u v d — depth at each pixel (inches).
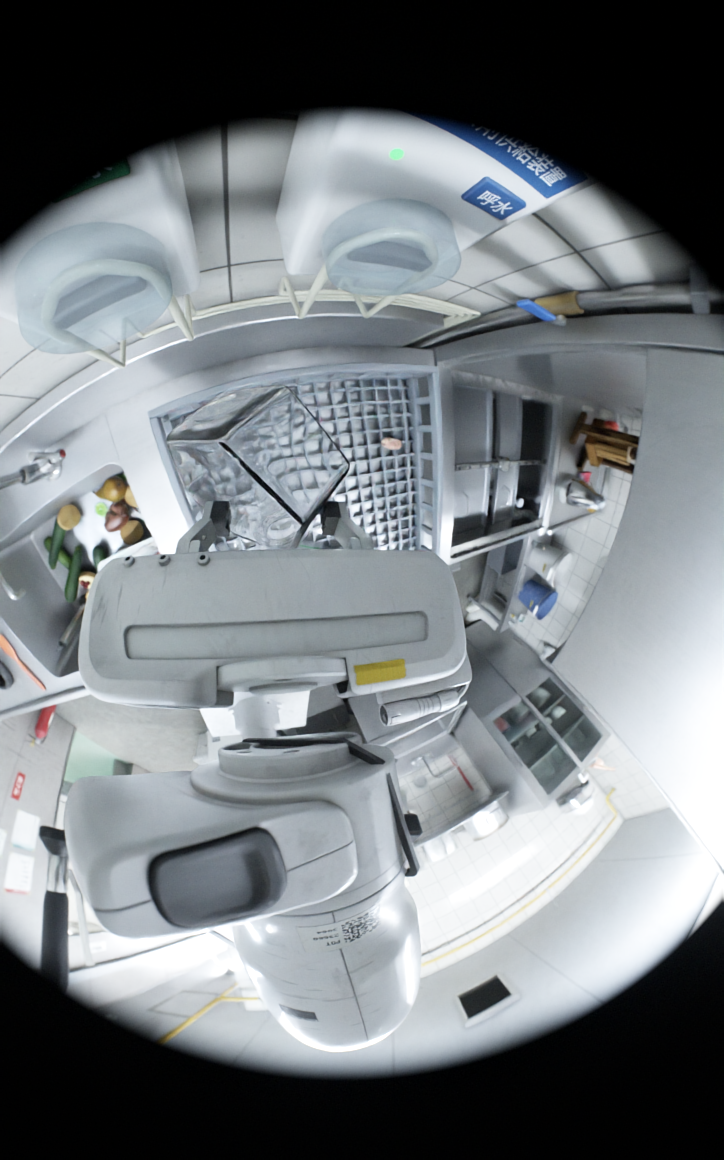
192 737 82.10
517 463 26.51
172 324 5.67
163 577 3.91
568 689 58.74
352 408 16.65
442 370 16.25
